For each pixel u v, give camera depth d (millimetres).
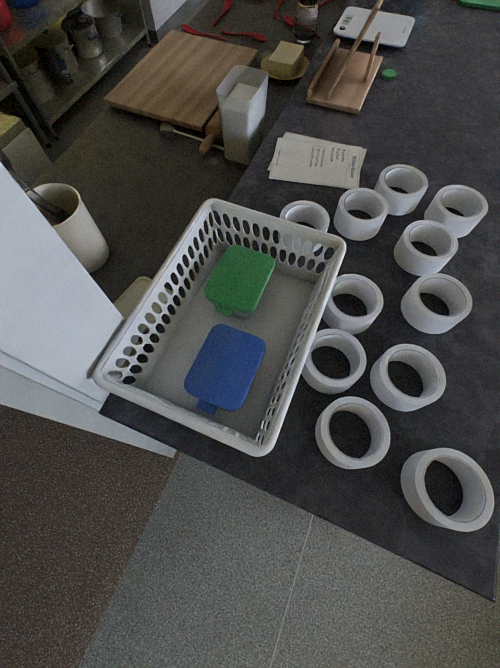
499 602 1228
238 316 613
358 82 910
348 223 663
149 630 1197
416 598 1232
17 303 313
